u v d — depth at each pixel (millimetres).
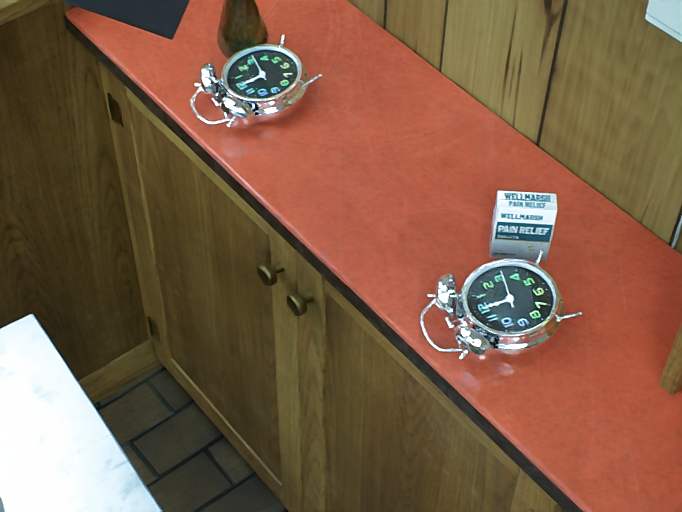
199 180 1685
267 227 1559
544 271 1341
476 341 1281
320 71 1641
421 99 1603
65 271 2070
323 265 1423
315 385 1692
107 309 2210
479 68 1572
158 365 2420
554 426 1265
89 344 2240
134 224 2007
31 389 1400
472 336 1282
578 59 1410
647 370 1313
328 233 1445
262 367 1851
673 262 1415
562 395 1291
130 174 1898
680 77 1295
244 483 2243
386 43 1680
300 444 1874
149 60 1655
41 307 2088
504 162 1525
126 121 1794
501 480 1376
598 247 1430
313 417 1760
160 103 1600
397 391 1489
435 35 1616
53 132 1855
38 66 1757
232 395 2043
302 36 1690
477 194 1488
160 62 1652
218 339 1959
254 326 1792
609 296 1381
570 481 1223
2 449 1348
